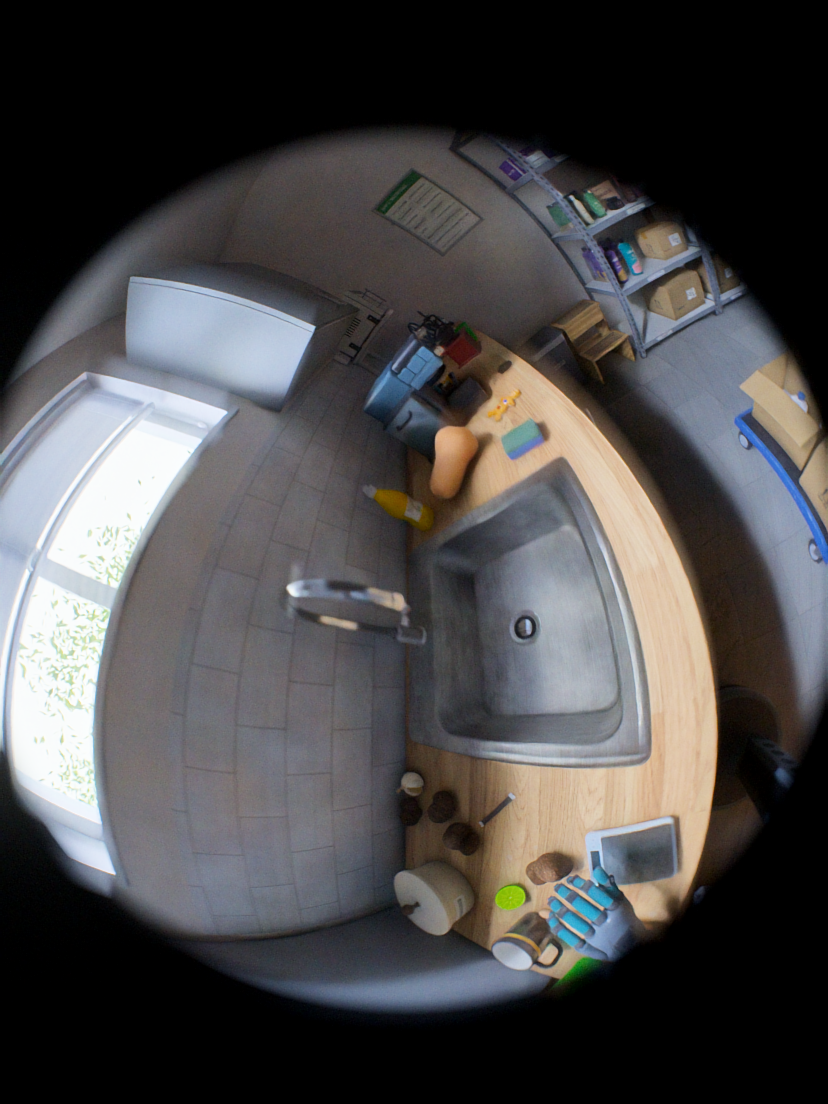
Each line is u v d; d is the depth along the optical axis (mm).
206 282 196
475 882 194
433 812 307
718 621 399
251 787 264
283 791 294
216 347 364
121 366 232
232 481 465
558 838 163
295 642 443
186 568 347
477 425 618
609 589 261
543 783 233
